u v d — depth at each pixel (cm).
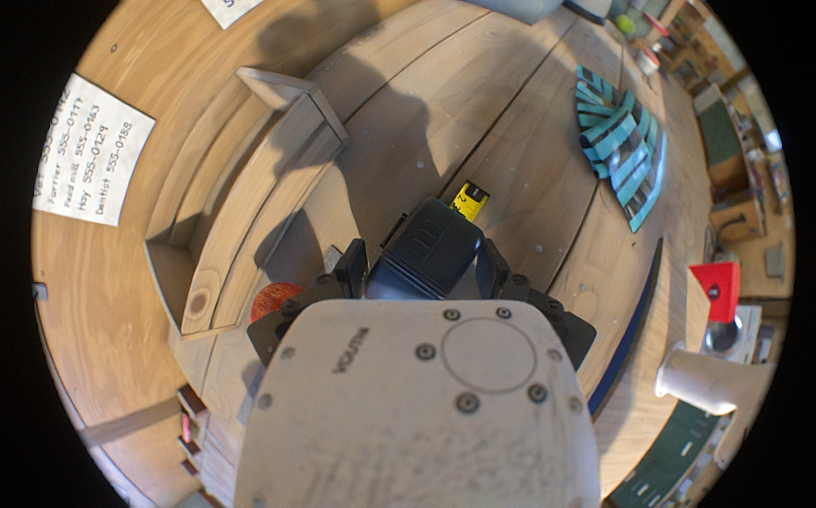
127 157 8.1
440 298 12.7
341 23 22.5
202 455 32.0
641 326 21.7
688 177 96.5
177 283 16.8
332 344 5.9
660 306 20.9
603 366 18.2
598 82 21.8
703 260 85.1
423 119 23.1
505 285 9.7
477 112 22.7
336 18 20.9
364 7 22.2
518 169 21.6
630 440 17.4
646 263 18.9
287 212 21.1
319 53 24.8
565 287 19.9
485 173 21.9
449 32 25.0
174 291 15.5
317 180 22.5
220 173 24.1
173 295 15.0
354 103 24.2
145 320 17.8
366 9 22.8
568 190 20.9
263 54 17.5
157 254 16.0
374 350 5.7
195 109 14.6
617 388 20.4
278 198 18.6
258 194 16.0
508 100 22.7
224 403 21.5
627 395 19.8
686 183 96.6
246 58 15.9
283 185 18.2
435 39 24.9
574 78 22.5
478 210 19.7
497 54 23.7
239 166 23.7
